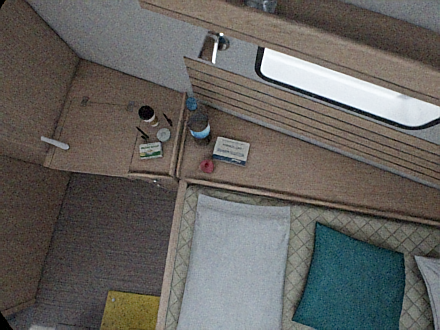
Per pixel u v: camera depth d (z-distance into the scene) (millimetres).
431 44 367
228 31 366
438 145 667
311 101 695
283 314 808
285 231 797
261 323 683
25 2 734
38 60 822
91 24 743
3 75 700
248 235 747
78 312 1404
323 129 831
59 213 1561
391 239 887
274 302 711
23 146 820
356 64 334
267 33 341
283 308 812
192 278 732
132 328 1380
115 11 636
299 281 839
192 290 718
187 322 700
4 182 1153
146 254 1508
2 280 1174
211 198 887
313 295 743
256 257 720
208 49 519
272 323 699
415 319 815
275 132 1007
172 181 943
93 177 1636
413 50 362
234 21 342
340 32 367
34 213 1358
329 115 730
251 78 708
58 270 1464
